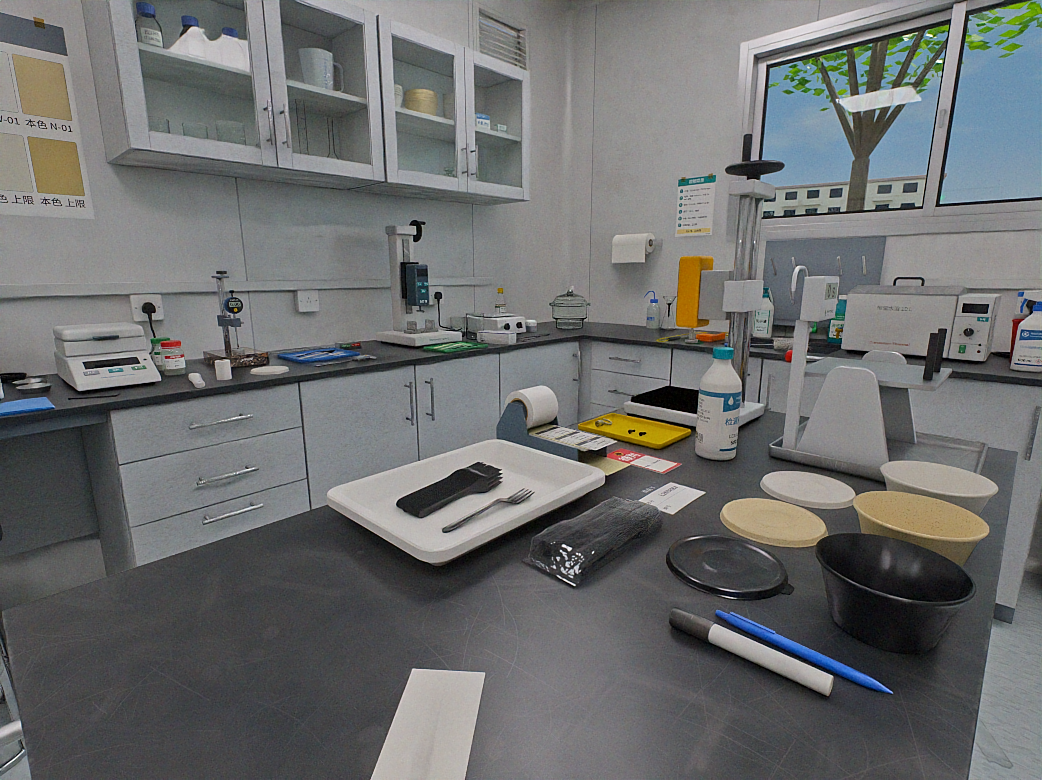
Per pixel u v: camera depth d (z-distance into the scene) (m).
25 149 1.630
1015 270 2.065
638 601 0.536
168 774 0.353
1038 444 1.654
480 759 0.363
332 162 1.993
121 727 0.390
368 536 0.669
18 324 1.678
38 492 1.732
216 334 2.089
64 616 0.516
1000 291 2.104
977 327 1.846
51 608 0.528
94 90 1.726
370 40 2.029
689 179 2.876
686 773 0.353
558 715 0.399
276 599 0.541
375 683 0.431
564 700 0.413
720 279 1.093
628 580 0.573
